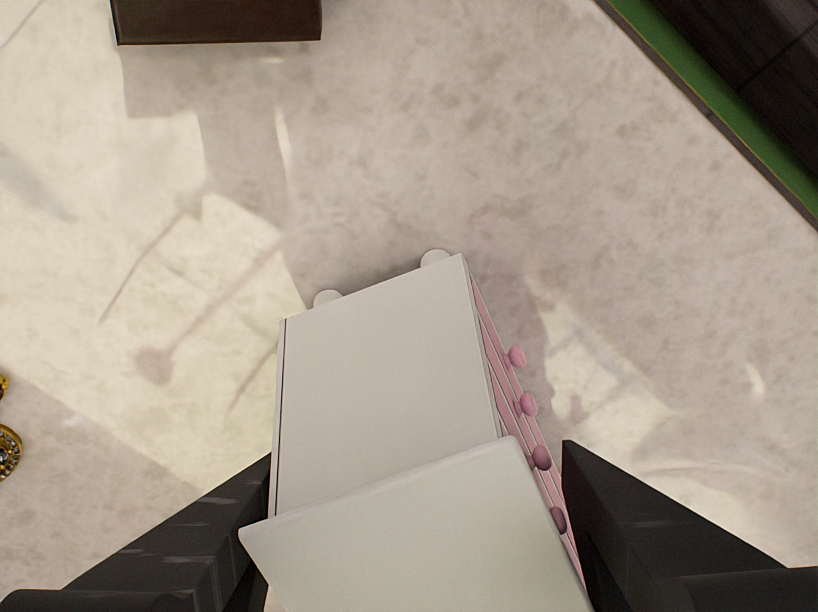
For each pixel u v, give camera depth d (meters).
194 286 0.248
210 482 0.277
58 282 0.246
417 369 0.208
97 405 0.263
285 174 0.235
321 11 0.207
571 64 0.226
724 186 0.242
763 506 0.290
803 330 0.262
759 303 0.258
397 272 0.249
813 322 0.261
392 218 0.242
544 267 0.250
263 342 0.257
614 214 0.244
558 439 0.276
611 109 0.231
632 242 0.248
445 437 0.190
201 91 0.225
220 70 0.223
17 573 0.289
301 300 0.251
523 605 0.186
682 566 0.160
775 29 0.771
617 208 0.243
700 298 0.256
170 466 0.274
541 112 0.231
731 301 0.257
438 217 0.242
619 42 0.225
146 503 0.280
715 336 0.262
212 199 0.238
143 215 0.239
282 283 0.249
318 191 0.238
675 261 0.251
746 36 0.772
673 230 0.247
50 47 0.219
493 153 0.235
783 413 0.275
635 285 0.254
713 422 0.275
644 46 0.241
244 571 0.186
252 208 0.239
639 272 0.252
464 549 0.179
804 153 0.820
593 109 0.231
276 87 0.225
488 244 0.246
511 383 0.235
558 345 0.261
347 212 0.241
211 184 0.236
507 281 0.252
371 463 0.192
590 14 0.222
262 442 0.272
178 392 0.263
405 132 0.232
